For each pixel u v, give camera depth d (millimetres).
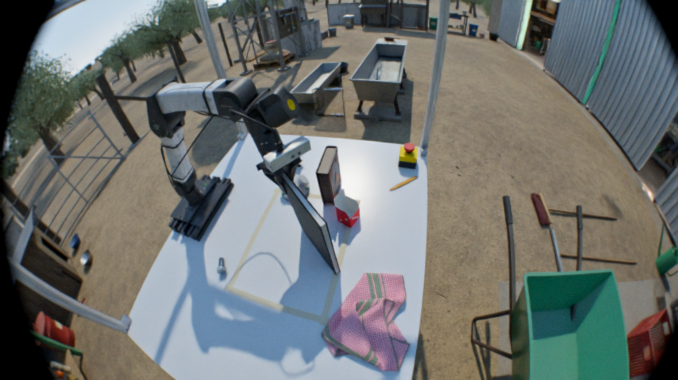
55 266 797
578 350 521
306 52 4536
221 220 707
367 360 407
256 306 515
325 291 543
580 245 749
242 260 606
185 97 361
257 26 5314
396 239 632
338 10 7671
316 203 736
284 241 646
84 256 1249
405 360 416
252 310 507
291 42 4535
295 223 688
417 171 808
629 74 1492
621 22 1245
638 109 1471
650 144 1301
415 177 784
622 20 1199
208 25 617
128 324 418
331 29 5825
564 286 615
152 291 517
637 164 1623
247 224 692
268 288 550
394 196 737
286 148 384
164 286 534
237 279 566
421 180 778
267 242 646
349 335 434
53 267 770
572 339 574
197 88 357
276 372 403
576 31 2580
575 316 633
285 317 498
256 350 437
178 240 653
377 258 598
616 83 1888
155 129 404
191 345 424
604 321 461
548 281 615
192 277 563
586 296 617
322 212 711
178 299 511
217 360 408
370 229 660
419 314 487
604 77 2168
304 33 4442
